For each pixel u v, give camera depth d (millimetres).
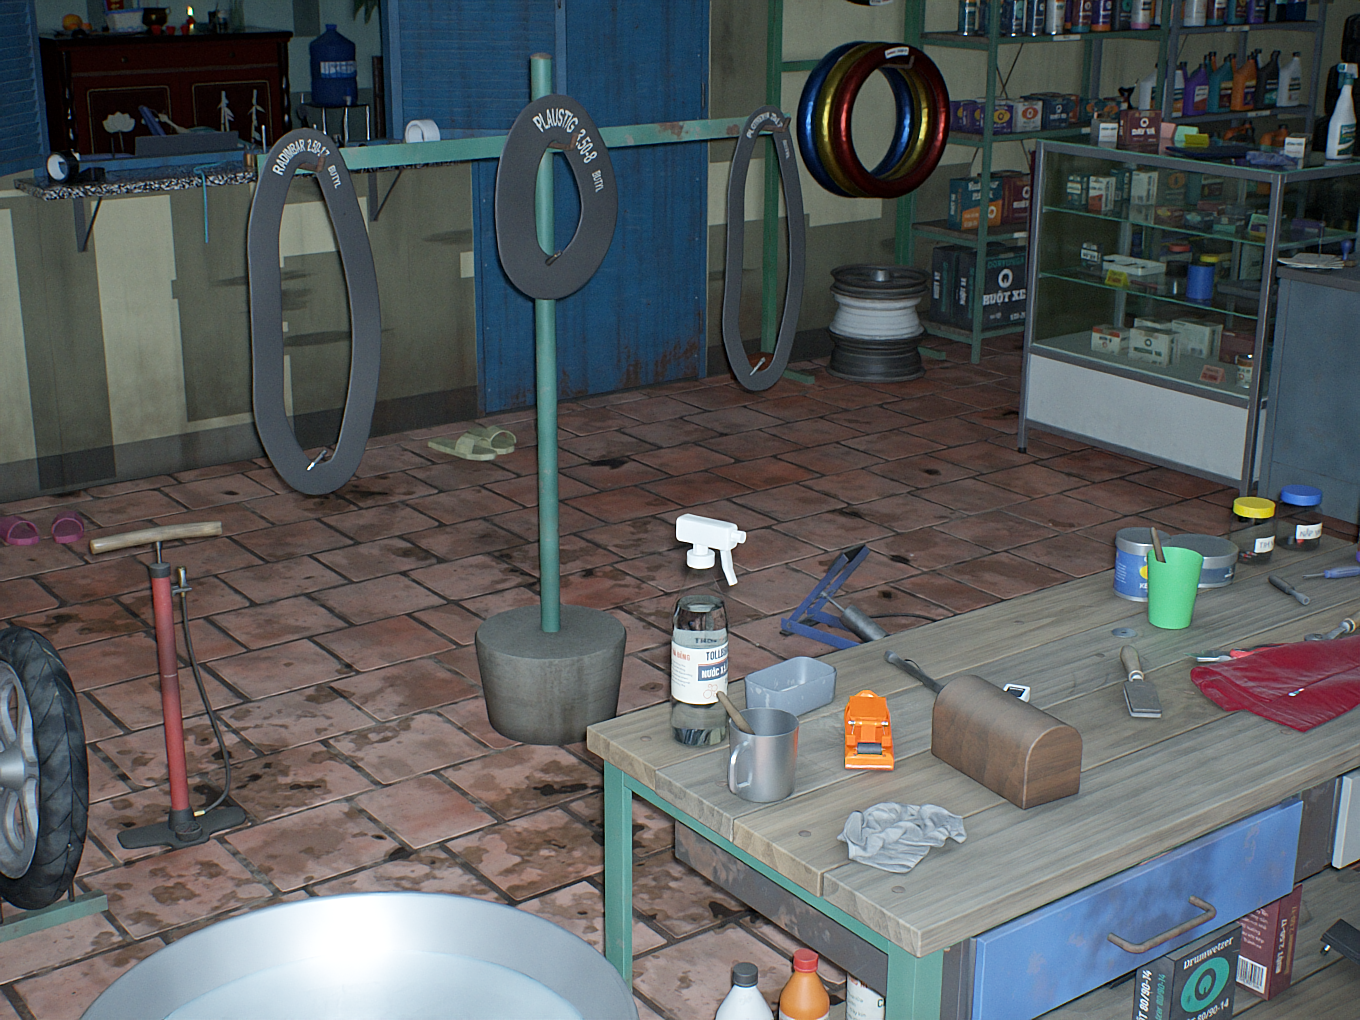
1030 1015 2003
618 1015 1890
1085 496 5630
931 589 4859
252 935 2038
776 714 2143
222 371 5823
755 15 6719
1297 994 2705
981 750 2137
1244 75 7851
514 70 5882
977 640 2571
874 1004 2496
